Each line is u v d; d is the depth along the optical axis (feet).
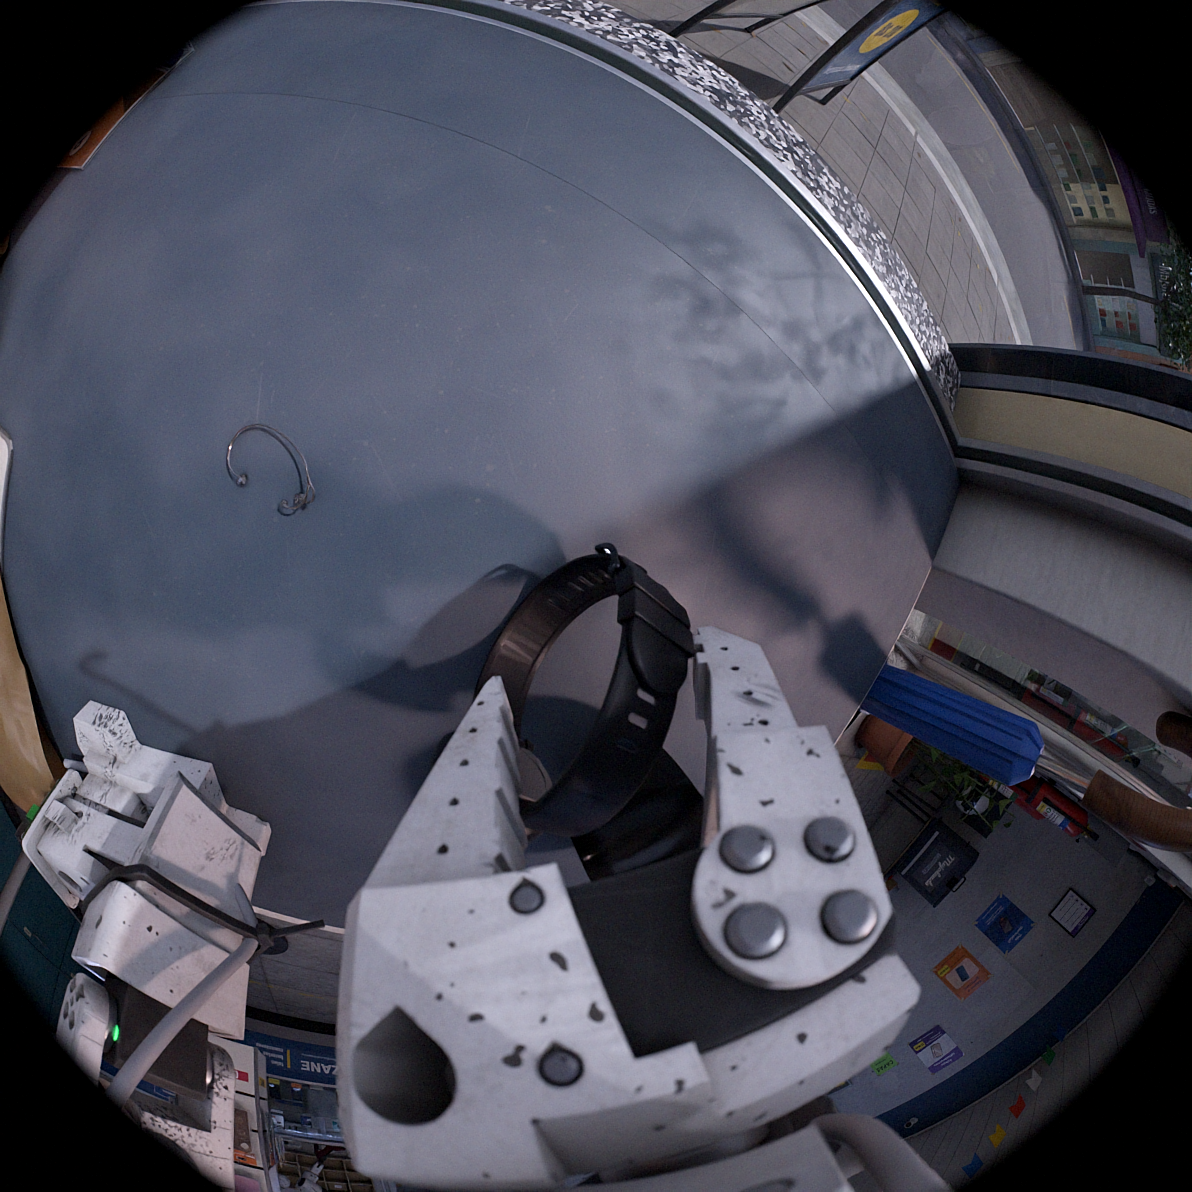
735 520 0.526
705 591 0.550
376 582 0.394
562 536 0.451
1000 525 0.653
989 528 0.681
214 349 0.234
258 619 0.353
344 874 0.516
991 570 0.661
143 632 0.288
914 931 5.372
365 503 0.362
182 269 0.169
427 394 0.346
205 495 0.286
